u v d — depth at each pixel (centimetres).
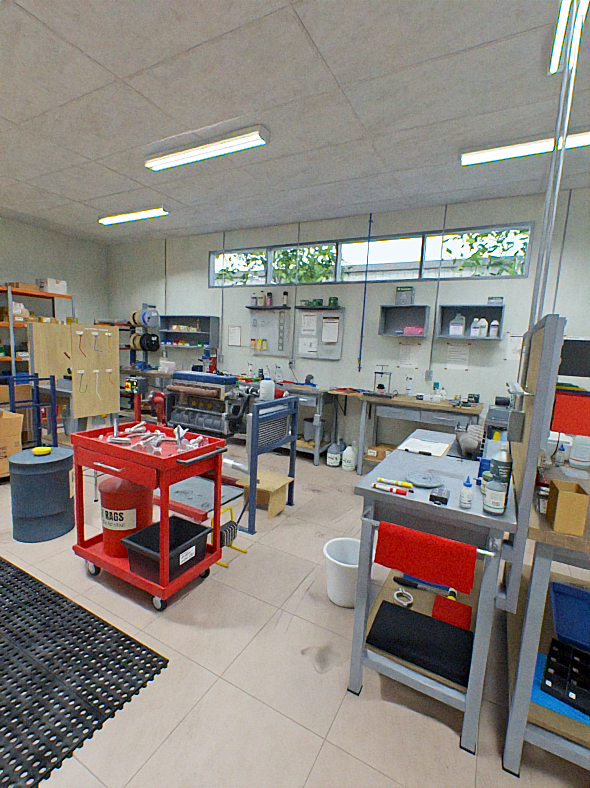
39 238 575.0
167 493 180.7
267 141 279.8
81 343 394.2
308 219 473.4
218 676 159.6
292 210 444.5
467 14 175.4
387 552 131.0
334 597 206.4
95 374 411.8
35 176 384.9
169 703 146.5
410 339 434.5
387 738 137.6
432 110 246.6
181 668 162.3
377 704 150.5
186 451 188.2
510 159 303.2
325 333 476.6
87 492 337.0
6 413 362.6
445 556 122.3
